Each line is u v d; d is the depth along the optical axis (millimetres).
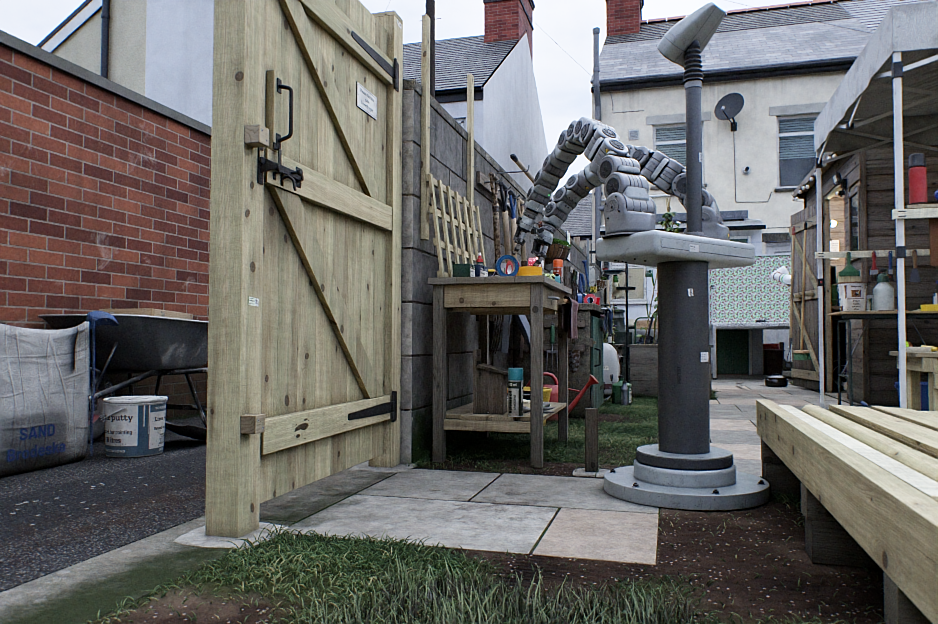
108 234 4133
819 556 1661
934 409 3447
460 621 1277
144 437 3134
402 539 1808
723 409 5334
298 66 2212
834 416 2188
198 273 4920
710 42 14460
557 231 6843
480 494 2392
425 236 3059
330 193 2354
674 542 1845
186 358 3908
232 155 1883
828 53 12342
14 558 1688
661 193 12962
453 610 1250
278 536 1882
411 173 2988
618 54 14737
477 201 3989
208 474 1869
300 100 2223
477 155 3995
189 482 2582
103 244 4096
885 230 5546
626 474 2503
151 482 2580
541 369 2897
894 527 1014
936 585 855
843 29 13753
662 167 2686
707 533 1925
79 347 2999
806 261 7399
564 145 2758
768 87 12536
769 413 2286
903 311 3540
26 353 2768
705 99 12814
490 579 1526
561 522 2031
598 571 1607
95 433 3526
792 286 7538
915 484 1126
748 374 10497
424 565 1596
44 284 3707
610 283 11094
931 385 3473
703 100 12822
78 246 3922
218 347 1874
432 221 3229
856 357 5827
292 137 2174
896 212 3541
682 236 2294
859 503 1202
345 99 2533
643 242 2247
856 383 5833
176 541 1824
